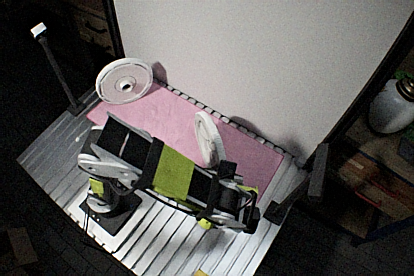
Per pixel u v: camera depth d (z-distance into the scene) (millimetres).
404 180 868
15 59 2284
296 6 495
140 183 369
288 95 695
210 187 449
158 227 726
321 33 505
